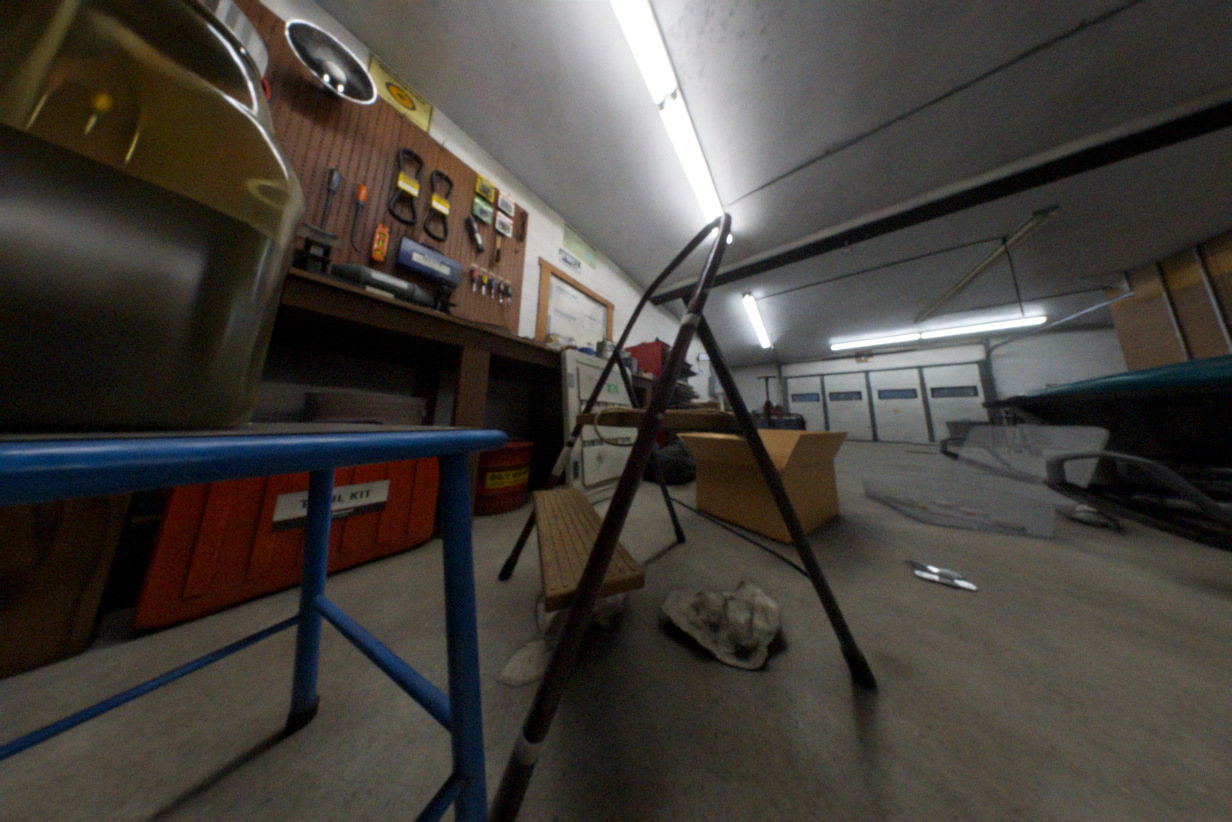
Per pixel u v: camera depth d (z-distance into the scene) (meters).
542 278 1.763
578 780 0.242
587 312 2.177
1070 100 1.237
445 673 0.342
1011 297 3.129
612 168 1.598
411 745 0.266
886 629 0.425
